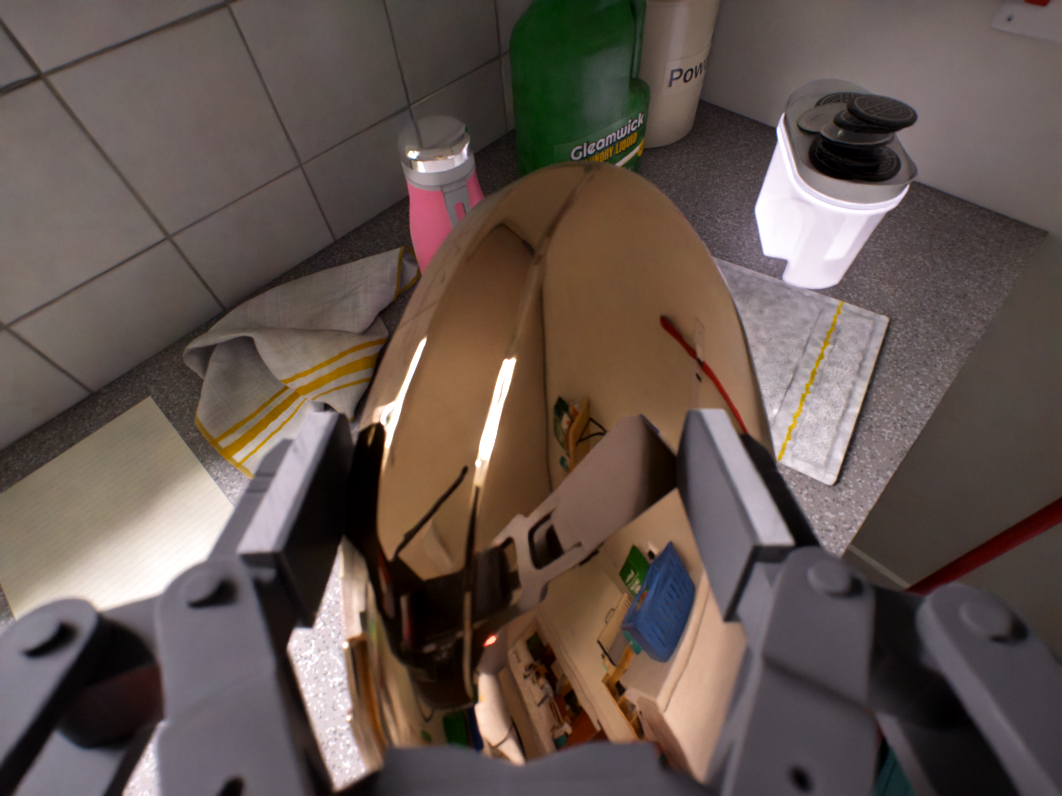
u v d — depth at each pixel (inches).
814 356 20.16
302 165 22.51
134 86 16.89
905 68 23.36
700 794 2.25
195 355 20.98
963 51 21.68
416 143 14.47
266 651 2.66
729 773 2.19
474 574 3.88
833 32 24.38
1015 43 20.49
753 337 20.82
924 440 35.01
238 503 3.70
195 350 20.93
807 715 2.24
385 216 26.47
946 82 22.68
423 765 2.33
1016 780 2.36
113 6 15.51
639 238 5.00
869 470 17.68
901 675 2.90
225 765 2.09
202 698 2.47
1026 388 28.34
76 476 19.18
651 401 4.69
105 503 18.52
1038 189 22.77
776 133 28.57
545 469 4.08
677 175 27.02
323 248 25.38
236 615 2.81
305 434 4.06
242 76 18.93
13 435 20.07
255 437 19.63
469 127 27.88
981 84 21.93
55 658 2.62
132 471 19.17
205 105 18.60
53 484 19.05
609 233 4.76
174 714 2.41
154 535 17.77
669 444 4.78
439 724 3.89
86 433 20.21
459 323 4.19
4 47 14.42
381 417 4.18
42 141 16.04
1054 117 21.03
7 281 17.32
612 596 4.37
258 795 2.01
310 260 24.96
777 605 2.87
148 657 2.82
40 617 2.74
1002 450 31.56
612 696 4.47
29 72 15.02
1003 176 23.34
